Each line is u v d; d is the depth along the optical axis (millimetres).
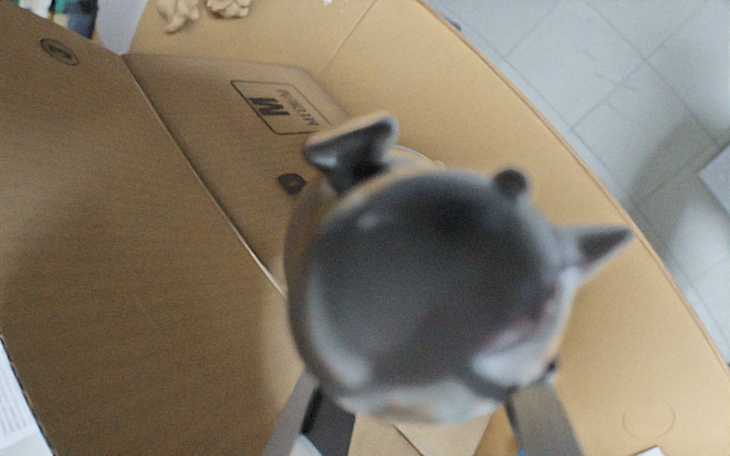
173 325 115
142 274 119
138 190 151
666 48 836
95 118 158
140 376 89
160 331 108
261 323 158
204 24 505
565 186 311
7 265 74
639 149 950
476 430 202
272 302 179
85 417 67
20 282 75
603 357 323
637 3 842
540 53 1032
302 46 420
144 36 607
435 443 180
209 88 283
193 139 232
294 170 276
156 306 114
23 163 99
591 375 333
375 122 58
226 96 290
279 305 182
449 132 356
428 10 337
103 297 97
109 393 77
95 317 90
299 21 414
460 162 357
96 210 120
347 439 78
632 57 895
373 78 383
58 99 140
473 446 192
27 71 129
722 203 838
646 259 285
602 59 942
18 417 433
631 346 306
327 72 411
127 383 84
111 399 77
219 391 110
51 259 89
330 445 71
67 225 102
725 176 813
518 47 1062
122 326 96
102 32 714
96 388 75
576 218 312
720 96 786
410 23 347
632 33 875
